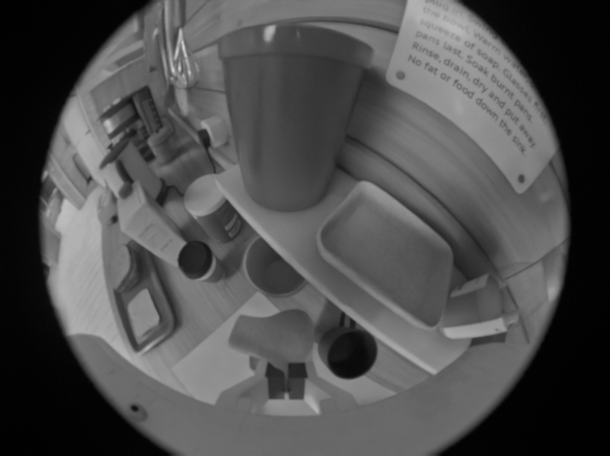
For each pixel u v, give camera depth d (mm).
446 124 72
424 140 94
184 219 346
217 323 238
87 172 1036
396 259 117
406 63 60
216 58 167
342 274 112
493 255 80
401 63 63
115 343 380
